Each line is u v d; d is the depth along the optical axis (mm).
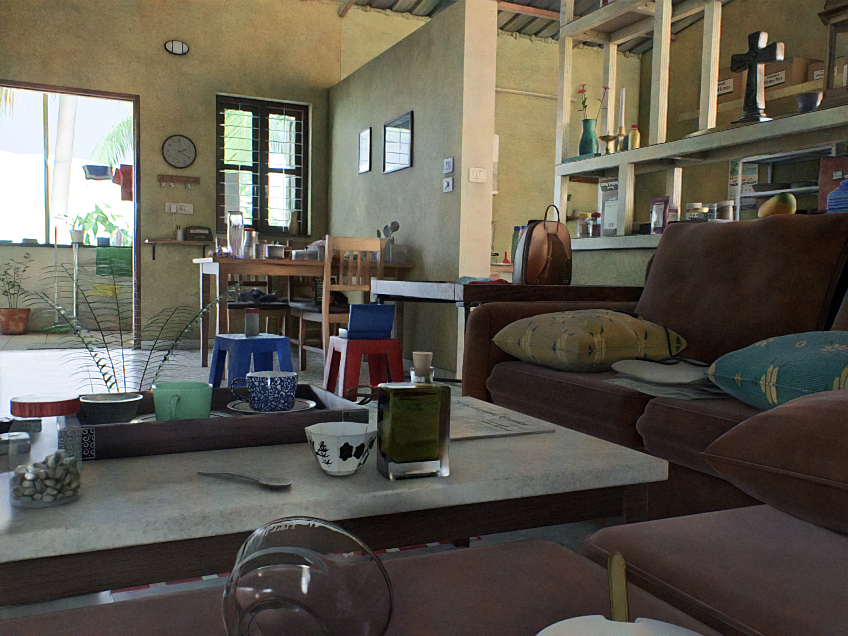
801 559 732
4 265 7852
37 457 1004
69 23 6065
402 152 5445
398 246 5269
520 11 7175
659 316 2331
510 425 1253
